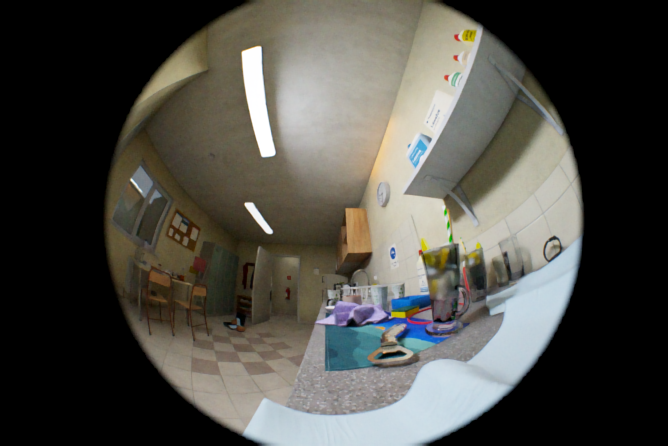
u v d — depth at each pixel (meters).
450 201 0.538
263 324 2.338
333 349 0.154
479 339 0.064
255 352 0.974
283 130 1.184
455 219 0.506
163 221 1.021
